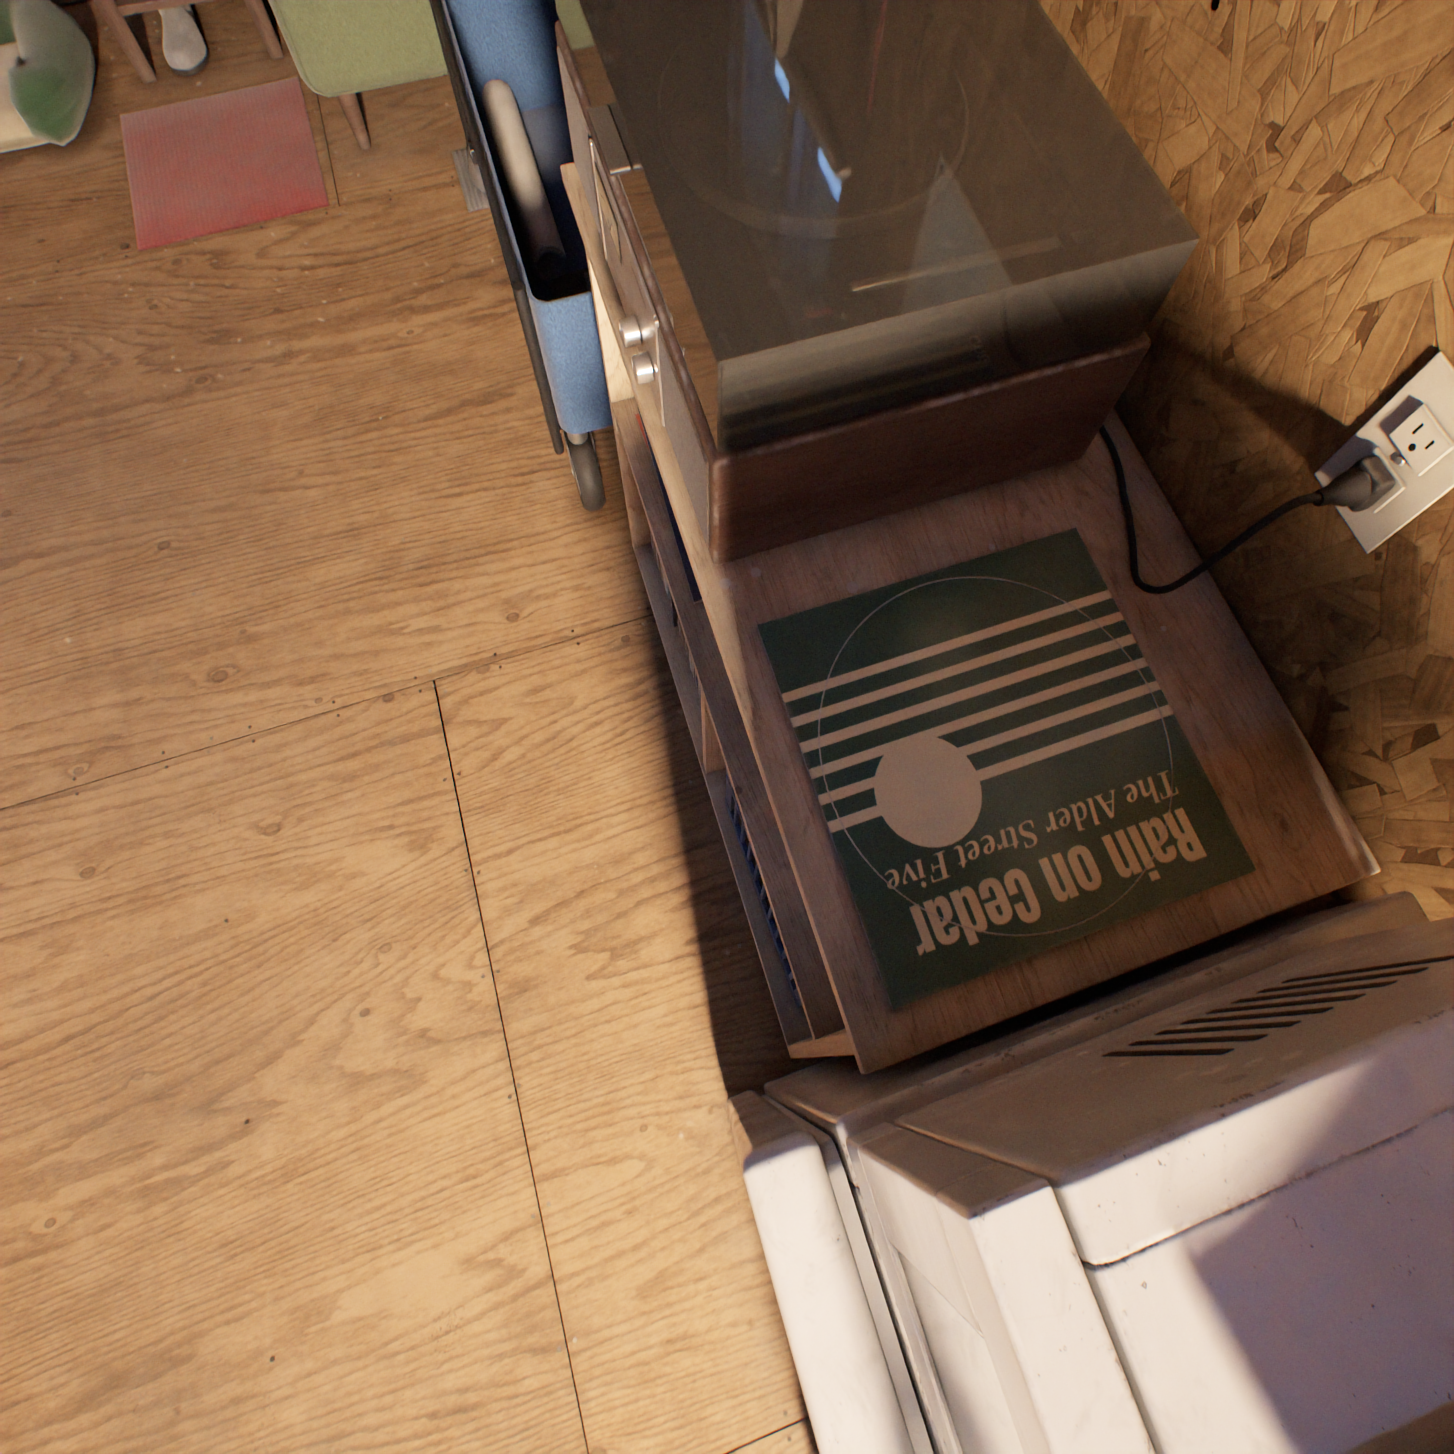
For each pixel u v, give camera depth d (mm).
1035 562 729
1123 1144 256
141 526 1606
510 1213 1212
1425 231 497
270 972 1322
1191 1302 239
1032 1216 247
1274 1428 228
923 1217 313
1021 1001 603
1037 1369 234
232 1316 1160
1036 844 639
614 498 1655
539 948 1345
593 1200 1221
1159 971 644
